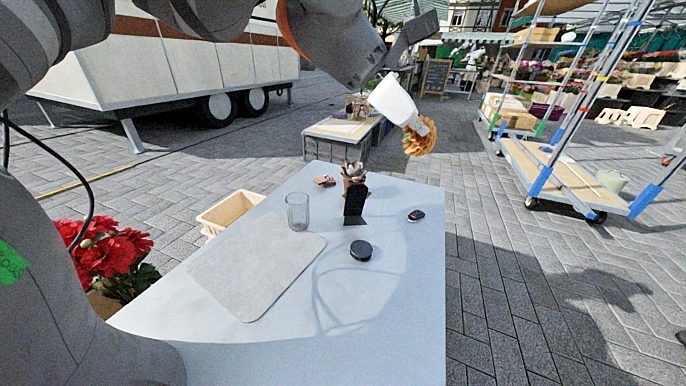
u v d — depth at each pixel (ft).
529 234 4.779
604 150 9.865
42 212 0.566
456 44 58.939
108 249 1.631
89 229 1.692
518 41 9.180
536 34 8.238
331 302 1.519
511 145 7.775
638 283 3.820
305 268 1.744
